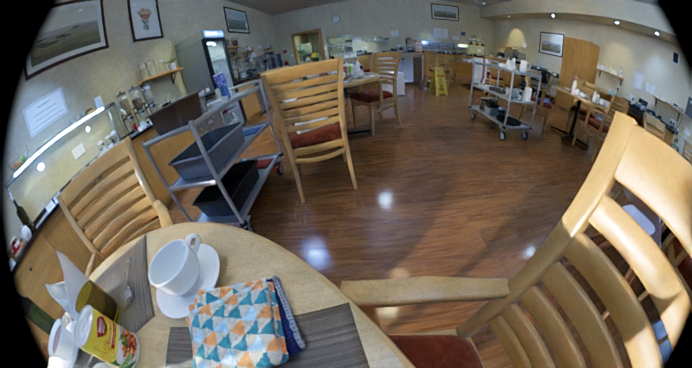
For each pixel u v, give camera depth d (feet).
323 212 4.672
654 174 0.180
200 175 3.266
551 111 10.250
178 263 0.844
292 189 5.539
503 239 3.390
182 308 0.670
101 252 1.297
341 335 0.654
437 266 3.239
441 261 3.304
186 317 0.617
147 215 1.925
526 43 14.256
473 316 1.113
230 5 10.226
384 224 4.183
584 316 0.397
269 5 14.214
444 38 20.649
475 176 5.103
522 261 2.908
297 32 20.296
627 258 0.272
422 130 7.846
